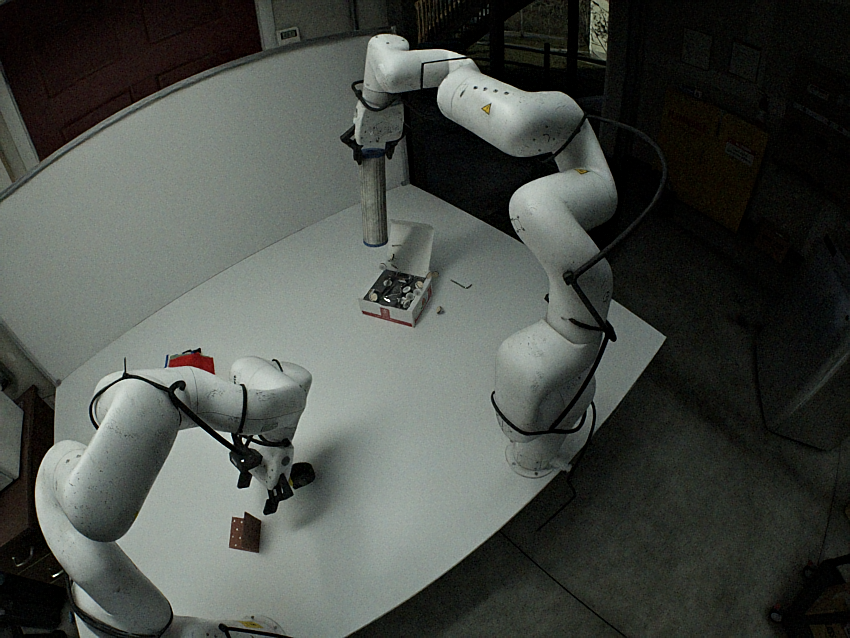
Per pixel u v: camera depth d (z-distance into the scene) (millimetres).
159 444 282
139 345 1065
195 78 823
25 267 682
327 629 506
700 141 2393
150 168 906
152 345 1062
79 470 194
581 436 779
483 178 3243
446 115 461
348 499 717
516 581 1090
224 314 1143
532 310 1069
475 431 818
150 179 927
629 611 903
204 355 1001
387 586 578
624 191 1803
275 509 610
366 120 652
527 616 979
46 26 399
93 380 952
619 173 1735
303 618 519
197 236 1170
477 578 1117
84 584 182
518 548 1198
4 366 745
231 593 540
